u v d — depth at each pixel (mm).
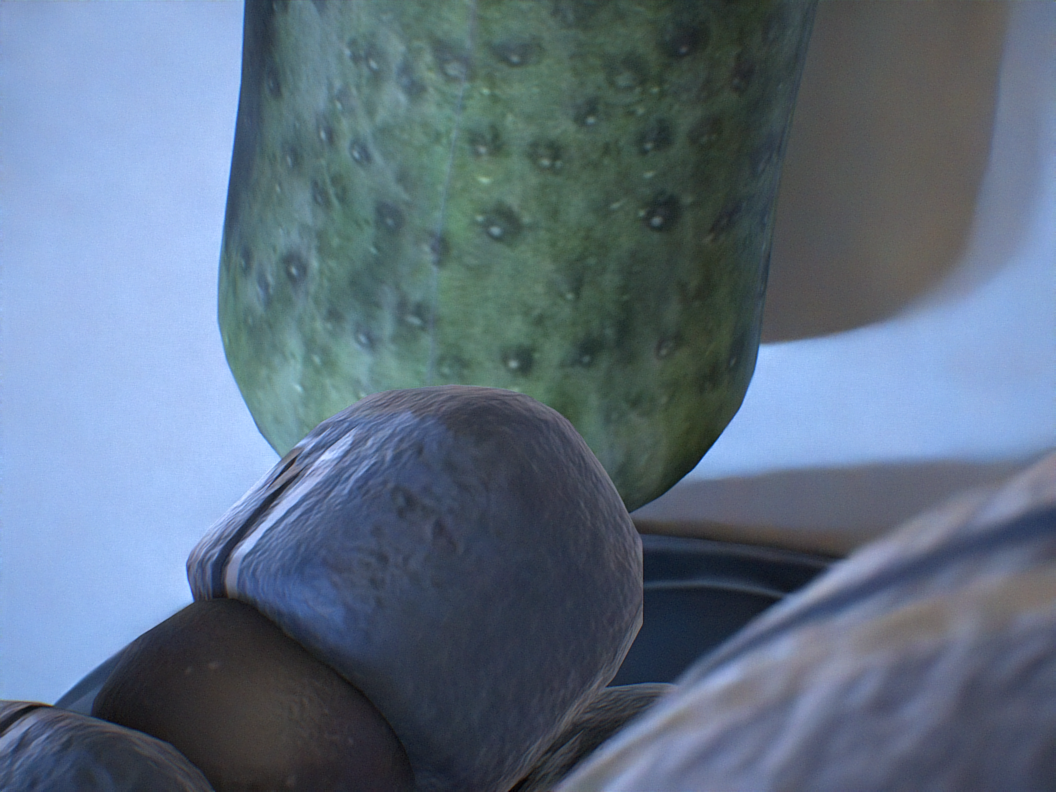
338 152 264
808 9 264
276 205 276
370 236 266
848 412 340
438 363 272
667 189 263
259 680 122
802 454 345
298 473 131
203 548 131
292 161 271
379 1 249
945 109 309
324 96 261
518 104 251
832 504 350
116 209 334
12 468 366
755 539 356
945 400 336
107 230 337
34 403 357
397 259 266
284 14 262
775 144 273
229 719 121
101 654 388
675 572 347
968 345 330
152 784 117
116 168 330
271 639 124
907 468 344
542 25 246
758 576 347
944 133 311
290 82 266
